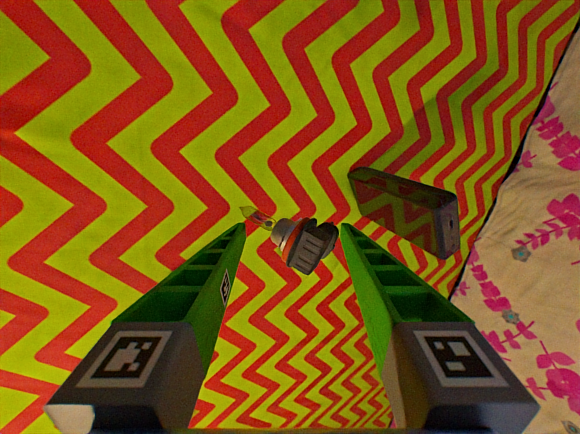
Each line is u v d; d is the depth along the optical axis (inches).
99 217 9.73
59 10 7.27
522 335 19.61
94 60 7.97
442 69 13.55
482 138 17.14
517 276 19.58
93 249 10.09
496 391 2.15
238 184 11.46
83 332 11.24
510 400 2.08
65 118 8.23
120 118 8.81
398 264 4.09
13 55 7.25
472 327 2.78
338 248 15.67
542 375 18.41
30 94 7.70
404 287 3.48
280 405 19.91
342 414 25.01
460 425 2.21
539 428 18.63
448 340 2.60
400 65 12.43
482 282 22.17
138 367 2.32
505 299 20.70
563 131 17.17
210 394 16.16
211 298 3.52
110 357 2.42
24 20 7.08
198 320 3.03
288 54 10.18
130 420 2.16
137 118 9.00
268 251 13.60
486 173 18.91
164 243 11.15
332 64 11.06
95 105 8.40
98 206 9.58
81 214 9.46
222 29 8.99
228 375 16.14
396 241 17.73
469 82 14.69
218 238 5.08
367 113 12.74
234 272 4.89
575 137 16.67
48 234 9.28
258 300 14.68
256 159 11.35
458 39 13.21
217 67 9.38
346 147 13.02
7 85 7.43
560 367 17.62
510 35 14.55
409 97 13.39
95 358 2.42
